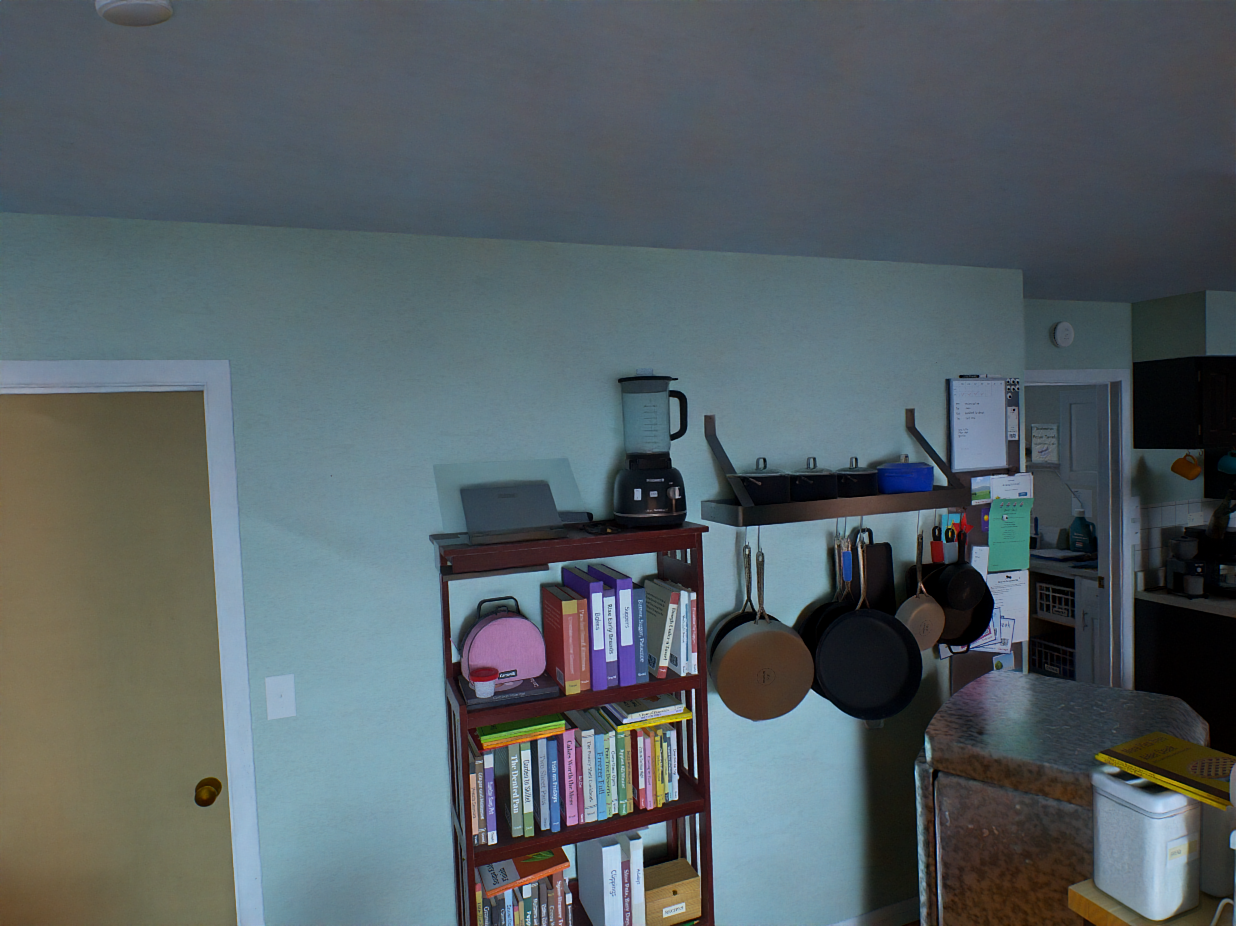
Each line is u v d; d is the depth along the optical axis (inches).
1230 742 138.38
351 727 79.67
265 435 75.92
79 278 69.81
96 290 70.33
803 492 92.87
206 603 77.34
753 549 97.00
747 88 48.51
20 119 48.78
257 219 73.04
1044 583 192.77
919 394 106.19
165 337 72.49
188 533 76.58
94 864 74.31
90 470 73.35
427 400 81.63
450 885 83.93
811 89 48.98
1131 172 68.31
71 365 69.22
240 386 74.97
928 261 104.50
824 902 102.62
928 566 103.89
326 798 78.94
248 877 75.82
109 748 74.54
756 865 98.47
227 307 74.36
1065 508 207.27
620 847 82.27
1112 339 150.02
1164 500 157.04
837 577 97.28
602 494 89.27
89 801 74.03
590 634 77.69
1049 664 189.22
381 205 70.18
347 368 78.58
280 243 75.94
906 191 71.82
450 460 82.70
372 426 79.64
